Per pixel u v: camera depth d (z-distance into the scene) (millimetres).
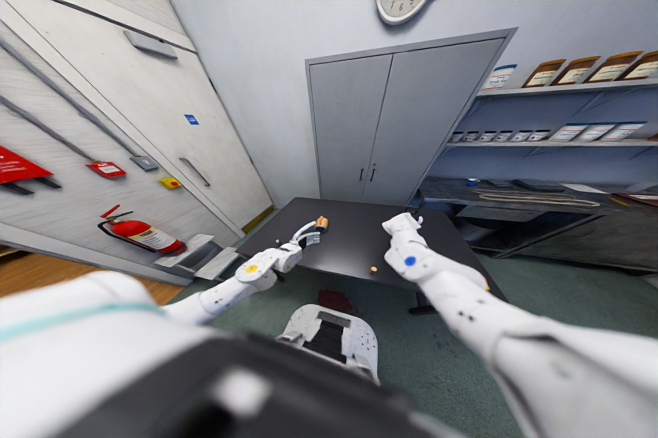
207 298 301
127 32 748
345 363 305
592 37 678
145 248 928
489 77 782
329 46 883
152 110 905
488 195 1014
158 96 917
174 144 1039
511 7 665
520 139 927
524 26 694
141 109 863
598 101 821
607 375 82
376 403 57
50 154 643
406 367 837
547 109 888
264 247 771
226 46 987
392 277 597
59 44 615
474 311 160
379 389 68
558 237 1085
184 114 1058
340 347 419
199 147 1194
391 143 908
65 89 645
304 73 1008
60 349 52
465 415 695
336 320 893
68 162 685
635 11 613
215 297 305
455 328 169
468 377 797
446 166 1292
